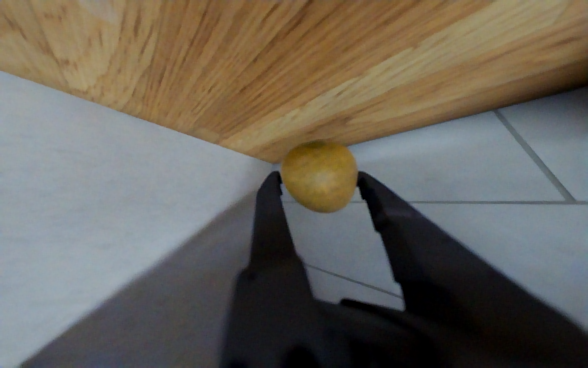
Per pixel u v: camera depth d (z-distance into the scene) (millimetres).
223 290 168
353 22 66
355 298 134
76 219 105
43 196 98
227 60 84
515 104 111
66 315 94
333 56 81
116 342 105
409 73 89
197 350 138
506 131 109
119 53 82
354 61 83
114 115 134
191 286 146
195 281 150
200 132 170
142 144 145
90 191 113
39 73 96
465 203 110
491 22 64
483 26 66
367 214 151
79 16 66
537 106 104
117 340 106
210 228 174
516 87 97
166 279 134
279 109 126
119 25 69
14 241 87
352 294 136
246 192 228
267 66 87
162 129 161
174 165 162
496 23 65
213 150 203
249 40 74
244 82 99
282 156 244
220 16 65
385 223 51
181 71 92
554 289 79
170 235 144
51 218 98
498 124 113
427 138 140
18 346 81
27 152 97
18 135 96
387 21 65
